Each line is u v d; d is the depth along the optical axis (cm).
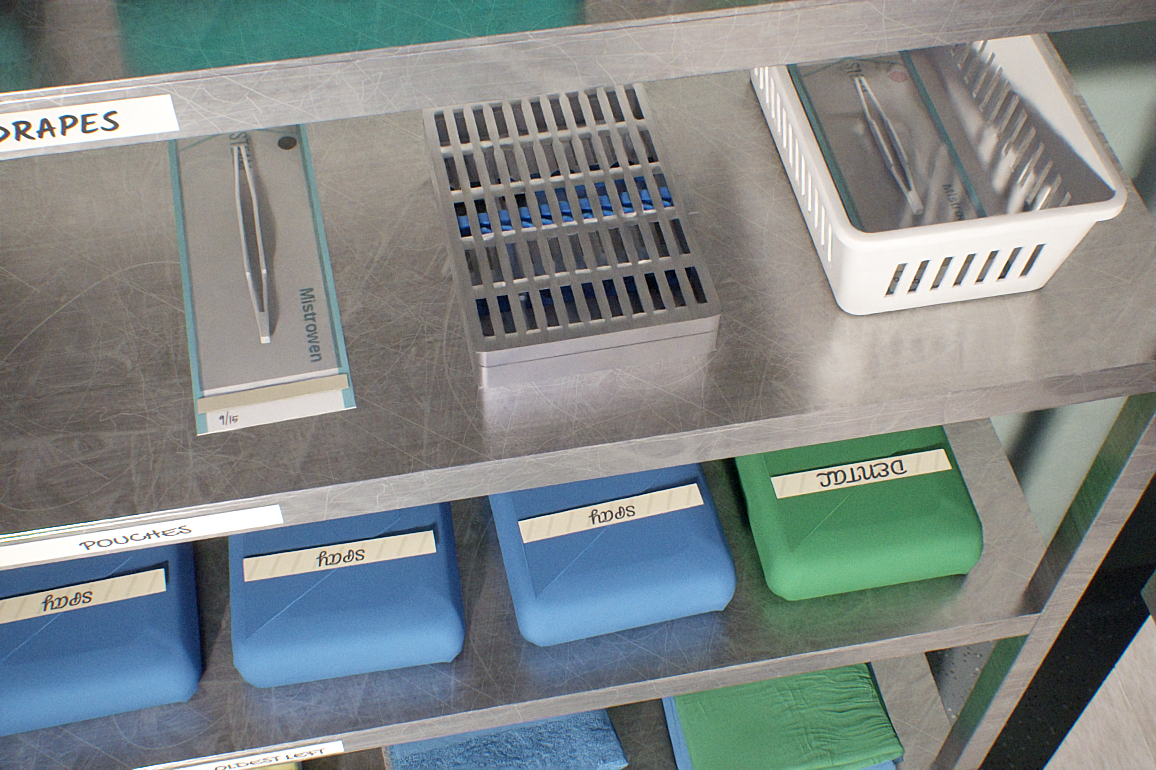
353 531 111.1
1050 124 89.9
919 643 114.3
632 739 143.8
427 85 60.6
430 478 83.4
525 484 85.8
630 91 98.0
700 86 101.7
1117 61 124.5
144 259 91.7
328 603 107.6
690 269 90.1
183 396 85.6
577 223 89.4
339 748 109.3
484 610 113.7
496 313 85.2
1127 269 92.4
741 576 115.7
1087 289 91.4
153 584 108.1
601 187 95.8
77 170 96.1
